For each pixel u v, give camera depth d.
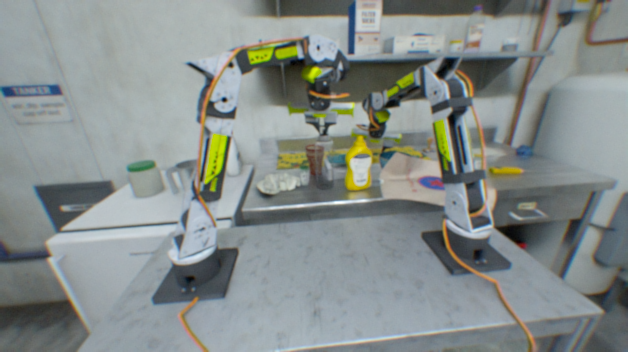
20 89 1.084
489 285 0.505
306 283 0.524
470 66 1.266
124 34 1.055
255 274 0.552
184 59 1.115
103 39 1.053
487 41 1.229
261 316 0.454
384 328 0.426
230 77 0.445
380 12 0.979
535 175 0.944
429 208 0.860
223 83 0.440
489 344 1.217
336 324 0.436
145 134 1.217
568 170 0.981
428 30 1.181
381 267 0.561
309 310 0.463
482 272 0.538
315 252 0.615
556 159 1.191
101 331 0.435
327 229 0.705
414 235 0.667
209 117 0.446
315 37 0.532
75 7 1.003
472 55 1.014
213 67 0.426
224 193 0.987
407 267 0.559
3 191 1.244
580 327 0.454
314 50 0.540
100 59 1.079
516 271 0.538
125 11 1.026
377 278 0.531
